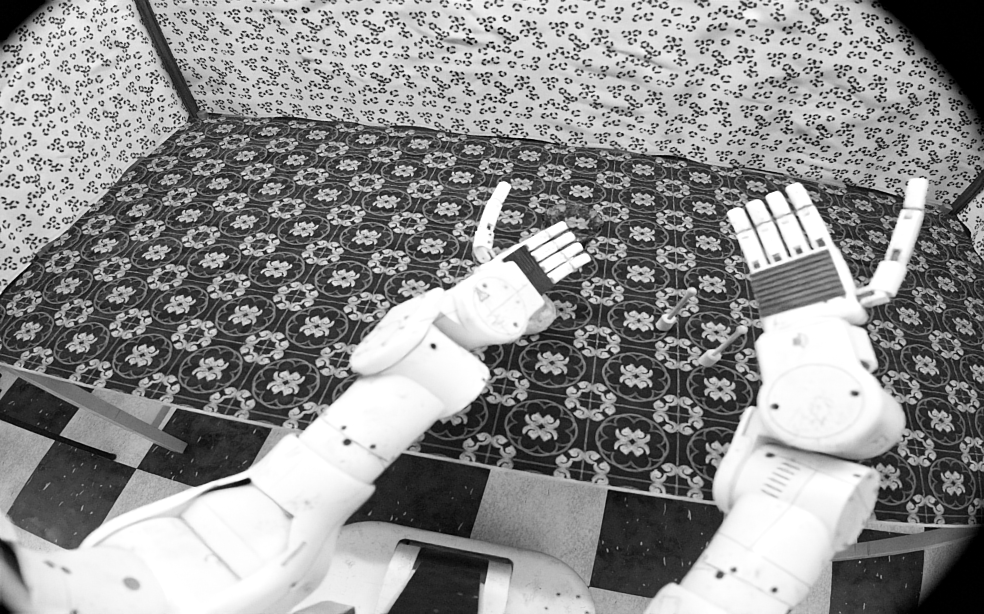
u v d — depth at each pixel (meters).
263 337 0.693
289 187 0.908
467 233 0.829
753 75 0.770
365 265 0.782
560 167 0.948
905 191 0.905
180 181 0.926
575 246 0.643
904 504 0.534
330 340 0.690
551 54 0.827
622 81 0.846
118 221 0.855
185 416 1.375
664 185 0.916
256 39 0.897
